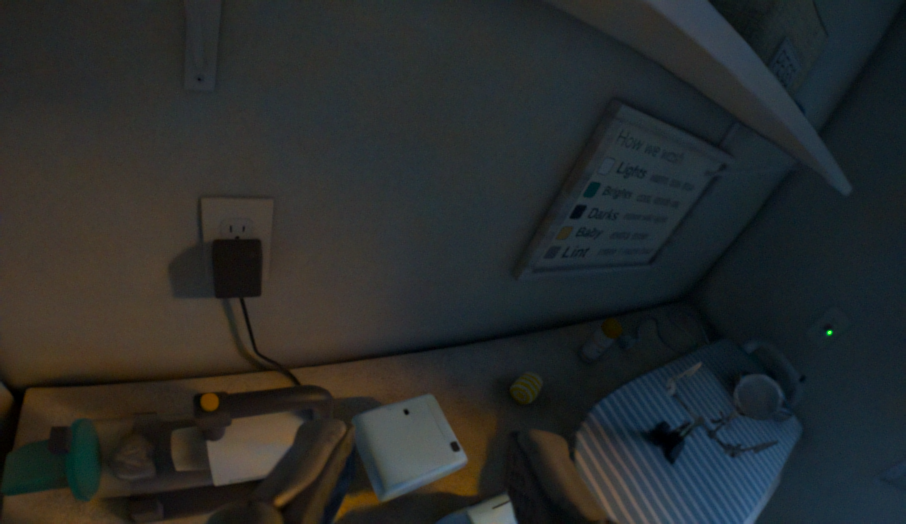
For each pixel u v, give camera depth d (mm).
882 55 605
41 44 184
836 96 684
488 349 705
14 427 344
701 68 207
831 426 741
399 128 359
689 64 224
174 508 336
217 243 347
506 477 84
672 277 966
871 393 662
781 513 819
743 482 488
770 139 490
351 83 310
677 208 678
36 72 194
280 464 66
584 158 476
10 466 263
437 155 399
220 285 356
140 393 423
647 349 868
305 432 78
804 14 202
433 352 657
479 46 328
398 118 351
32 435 322
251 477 356
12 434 337
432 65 326
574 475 68
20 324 313
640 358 832
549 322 815
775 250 908
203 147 294
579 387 702
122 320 374
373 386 567
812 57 249
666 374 641
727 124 570
